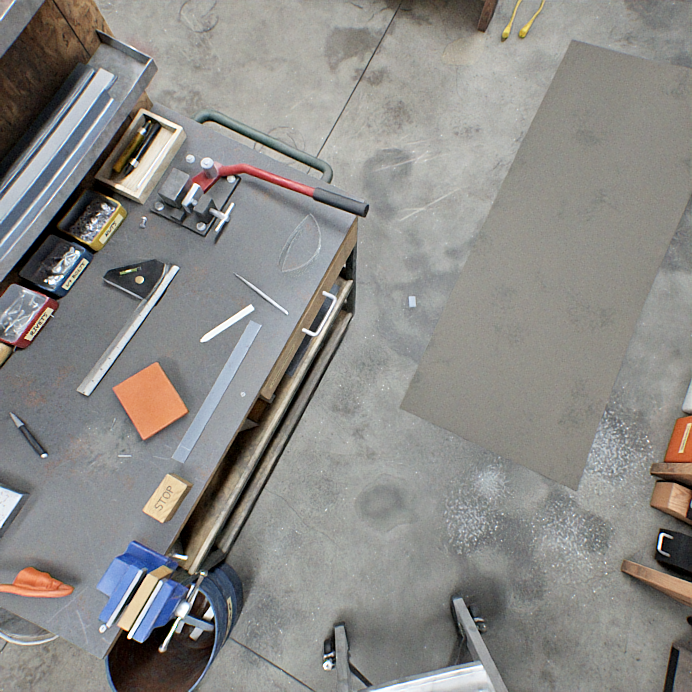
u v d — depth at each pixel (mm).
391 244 1923
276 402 1283
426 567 1605
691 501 1567
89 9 865
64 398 899
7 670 1563
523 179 1987
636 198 1952
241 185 1016
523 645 1550
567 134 2034
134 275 941
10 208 792
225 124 1113
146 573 770
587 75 2102
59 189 808
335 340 1619
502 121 2063
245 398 894
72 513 847
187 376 907
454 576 1598
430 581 1594
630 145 2014
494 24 2184
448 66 2138
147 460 867
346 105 2098
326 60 2156
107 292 954
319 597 1586
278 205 1003
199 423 879
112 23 2201
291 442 1717
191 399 895
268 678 1535
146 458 868
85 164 833
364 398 1756
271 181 967
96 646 796
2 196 820
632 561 1610
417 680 1273
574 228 1924
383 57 2156
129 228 990
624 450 1699
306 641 1556
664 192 1955
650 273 1868
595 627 1563
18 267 939
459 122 2066
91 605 810
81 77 866
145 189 991
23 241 792
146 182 988
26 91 821
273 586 1597
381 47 2169
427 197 1977
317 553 1619
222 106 2101
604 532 1631
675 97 2061
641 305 1835
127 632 1348
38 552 832
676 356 1785
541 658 1542
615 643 1553
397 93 2109
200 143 1042
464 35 2174
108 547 831
